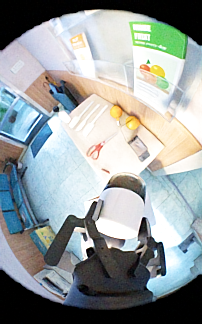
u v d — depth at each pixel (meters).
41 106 1.569
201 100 0.103
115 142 0.494
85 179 1.364
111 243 0.230
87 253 0.065
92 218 0.091
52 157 1.646
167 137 0.357
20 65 0.507
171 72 0.079
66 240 0.055
